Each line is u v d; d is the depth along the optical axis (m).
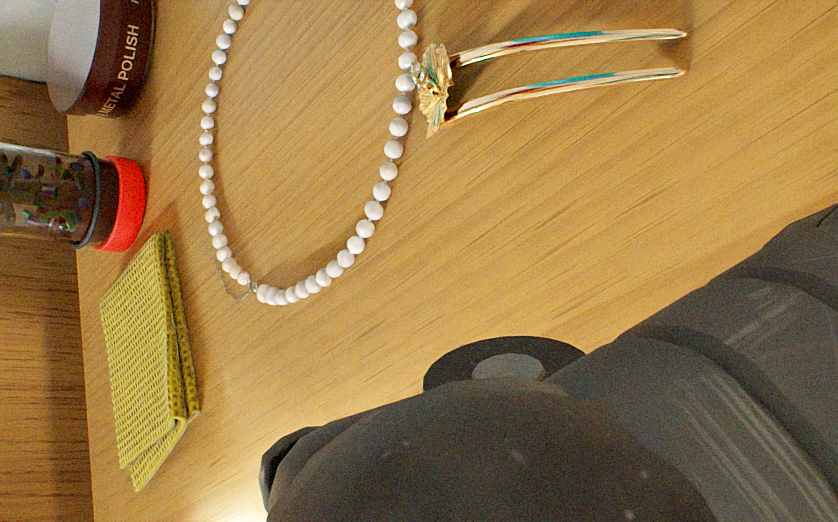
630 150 0.264
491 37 0.312
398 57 0.350
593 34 0.263
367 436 0.057
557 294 0.280
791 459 0.055
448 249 0.319
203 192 0.448
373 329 0.346
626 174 0.264
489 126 0.309
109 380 0.526
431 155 0.330
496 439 0.052
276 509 0.059
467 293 0.310
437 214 0.325
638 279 0.258
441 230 0.322
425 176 0.332
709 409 0.056
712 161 0.244
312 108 0.392
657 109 0.258
